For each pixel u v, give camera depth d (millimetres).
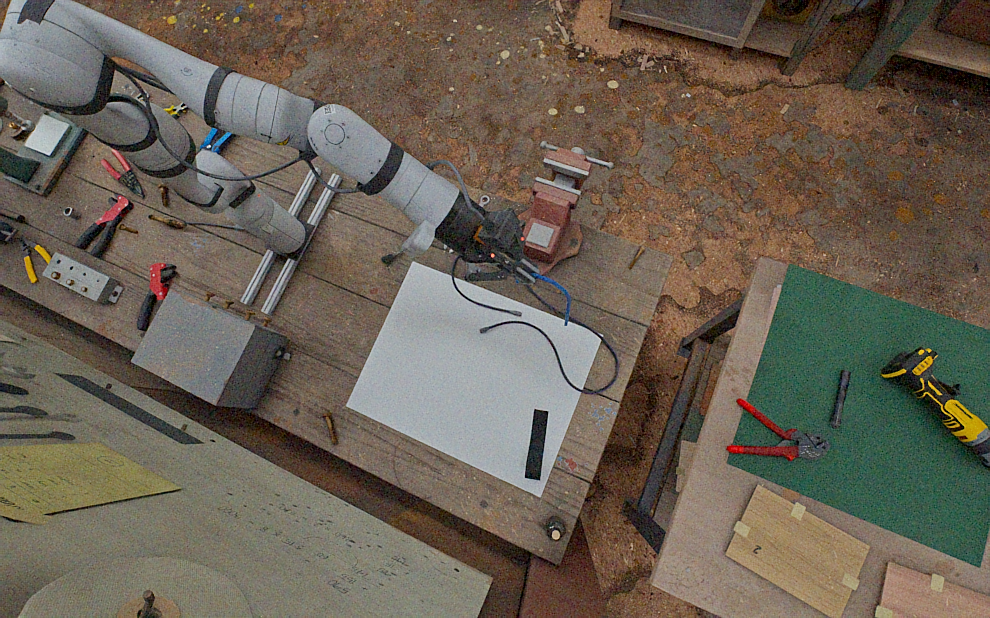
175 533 516
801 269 1122
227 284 1231
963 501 972
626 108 2166
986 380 1019
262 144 1318
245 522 612
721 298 1919
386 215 1220
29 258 1320
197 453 773
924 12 1663
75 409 728
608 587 1723
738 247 1958
